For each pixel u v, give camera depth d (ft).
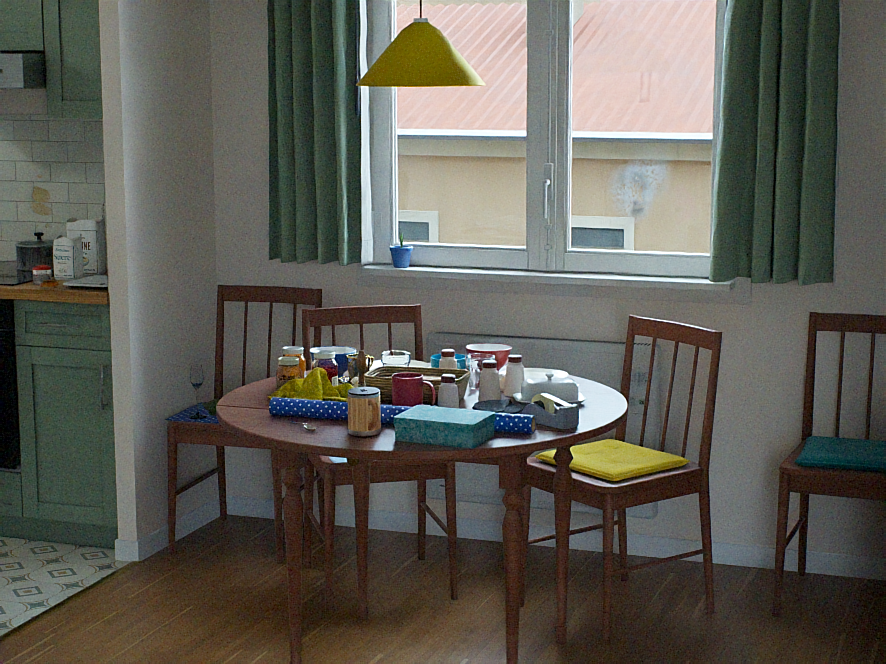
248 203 19.324
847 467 16.028
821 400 17.438
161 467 18.606
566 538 15.473
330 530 16.475
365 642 15.705
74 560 18.252
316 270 19.167
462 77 13.860
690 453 18.008
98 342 18.053
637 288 17.901
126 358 17.851
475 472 18.568
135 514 18.125
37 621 16.304
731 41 16.469
